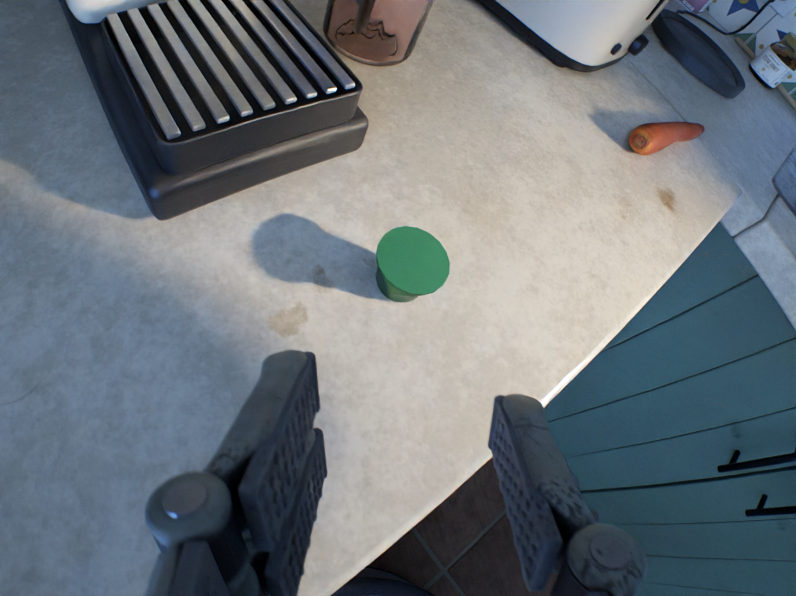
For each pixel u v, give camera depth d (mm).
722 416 596
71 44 220
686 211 357
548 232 280
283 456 84
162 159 165
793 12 670
